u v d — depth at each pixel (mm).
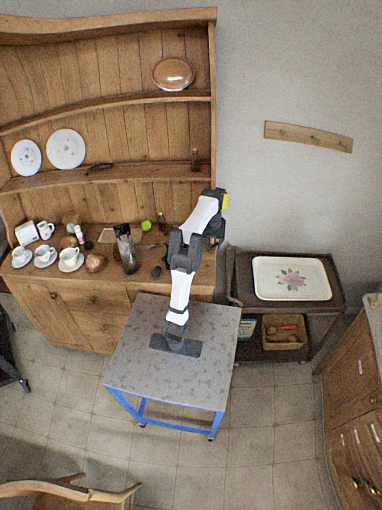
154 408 1603
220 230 1072
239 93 992
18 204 1421
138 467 1283
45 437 1369
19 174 1296
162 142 1166
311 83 880
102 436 1436
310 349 1699
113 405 1611
